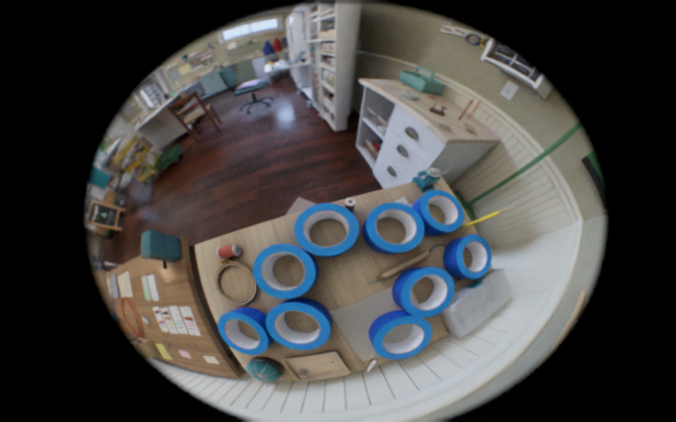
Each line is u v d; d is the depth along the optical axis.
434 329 0.254
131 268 0.239
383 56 0.727
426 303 0.268
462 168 0.760
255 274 0.246
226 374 0.168
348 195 1.222
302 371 0.196
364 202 0.362
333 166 1.326
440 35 0.246
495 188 0.613
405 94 0.549
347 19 0.251
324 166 1.322
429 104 0.542
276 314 0.221
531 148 0.360
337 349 0.236
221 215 1.115
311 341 0.205
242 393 0.114
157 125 1.011
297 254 0.264
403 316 0.230
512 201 0.593
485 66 0.262
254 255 0.306
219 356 0.196
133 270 0.239
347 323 0.262
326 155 1.374
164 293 0.241
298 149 1.398
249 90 1.346
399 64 0.699
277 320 0.223
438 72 0.529
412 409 0.058
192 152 1.423
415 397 0.090
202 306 0.289
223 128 1.597
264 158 1.349
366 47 0.774
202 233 1.051
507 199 0.622
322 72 0.923
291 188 1.228
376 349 0.201
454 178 0.903
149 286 0.236
